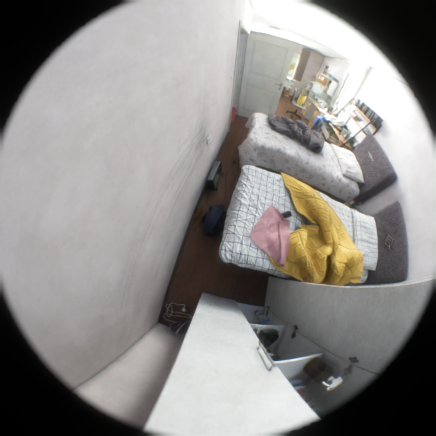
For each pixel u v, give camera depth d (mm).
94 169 258
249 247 926
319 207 896
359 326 159
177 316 1179
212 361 247
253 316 1111
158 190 681
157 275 930
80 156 194
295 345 458
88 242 284
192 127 805
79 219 241
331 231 849
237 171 1903
